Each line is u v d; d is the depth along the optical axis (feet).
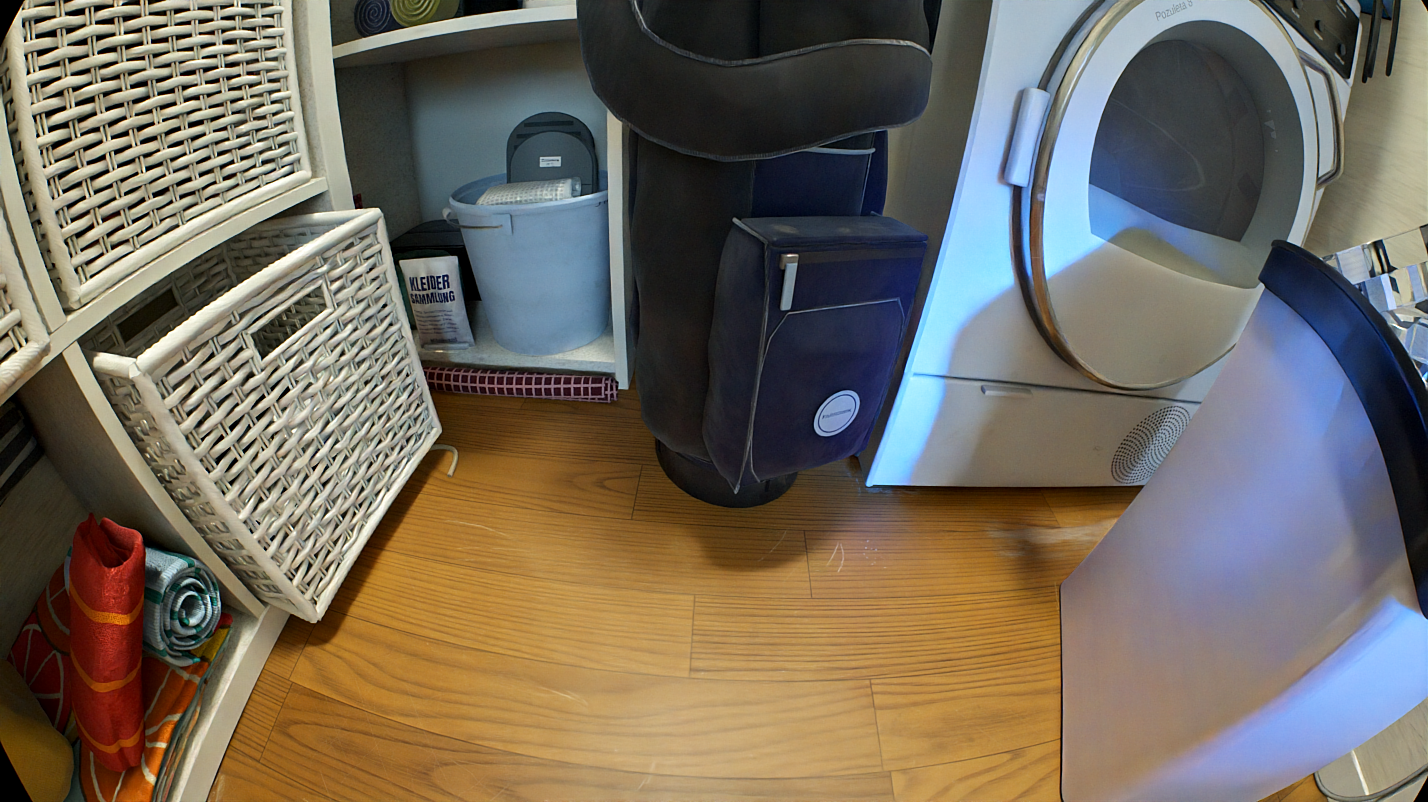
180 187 0.769
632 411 2.412
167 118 0.654
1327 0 0.524
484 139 2.871
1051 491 2.112
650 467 2.108
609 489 1.984
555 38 2.253
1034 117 1.062
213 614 0.901
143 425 0.700
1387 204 0.701
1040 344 1.567
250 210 1.042
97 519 0.962
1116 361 1.480
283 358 1.052
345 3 1.758
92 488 0.799
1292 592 0.525
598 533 1.796
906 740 1.204
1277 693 0.464
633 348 2.625
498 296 2.233
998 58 1.026
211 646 0.883
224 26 0.711
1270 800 0.689
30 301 0.300
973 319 1.523
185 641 0.773
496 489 1.916
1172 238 1.261
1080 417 1.768
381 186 2.626
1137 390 1.564
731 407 1.328
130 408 0.659
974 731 1.208
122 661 0.507
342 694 1.102
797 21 0.851
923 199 1.528
